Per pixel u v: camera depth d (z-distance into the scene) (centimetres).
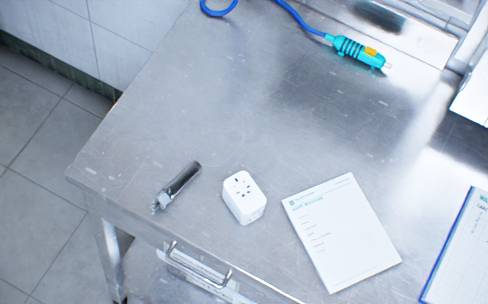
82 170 132.7
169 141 137.0
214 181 133.9
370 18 148.4
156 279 194.3
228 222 130.3
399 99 146.0
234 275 134.3
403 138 141.8
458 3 121.0
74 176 132.0
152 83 142.7
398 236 131.9
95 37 213.3
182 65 145.3
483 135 143.7
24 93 240.7
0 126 234.2
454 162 140.2
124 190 131.5
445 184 137.8
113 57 217.5
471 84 128.8
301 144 139.2
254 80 145.1
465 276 128.0
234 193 127.3
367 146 140.2
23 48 243.1
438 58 147.9
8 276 211.5
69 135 234.8
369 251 128.9
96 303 210.0
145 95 141.3
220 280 140.5
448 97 147.2
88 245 218.0
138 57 210.2
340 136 140.7
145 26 195.3
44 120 236.6
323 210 131.9
